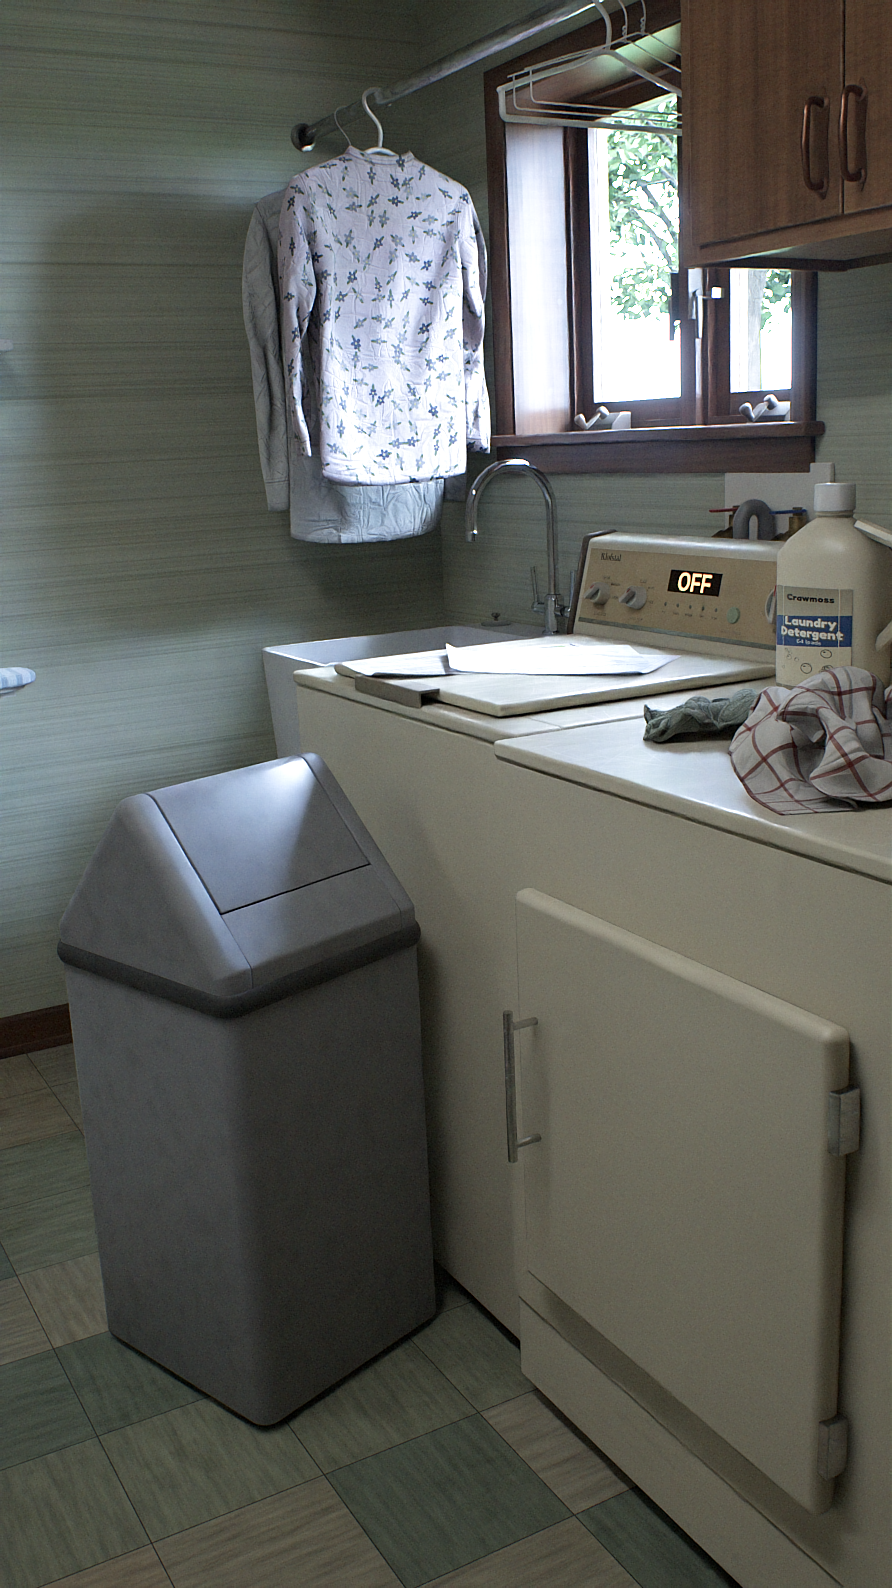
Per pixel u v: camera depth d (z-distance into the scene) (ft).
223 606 10.545
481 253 9.673
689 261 6.747
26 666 9.926
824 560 5.779
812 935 4.229
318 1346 6.347
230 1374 6.257
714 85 6.358
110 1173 6.582
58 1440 6.222
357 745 7.136
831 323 7.378
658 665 6.893
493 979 6.275
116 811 5.942
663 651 7.340
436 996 6.796
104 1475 5.993
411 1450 6.074
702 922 4.687
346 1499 5.800
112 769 10.367
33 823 10.158
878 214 5.711
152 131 9.647
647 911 4.950
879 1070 4.067
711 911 4.636
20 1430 6.295
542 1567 5.394
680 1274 4.913
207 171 9.880
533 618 10.324
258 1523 5.685
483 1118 6.566
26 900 10.238
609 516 9.331
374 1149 6.458
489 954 6.272
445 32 10.122
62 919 6.412
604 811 5.086
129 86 9.517
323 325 9.168
